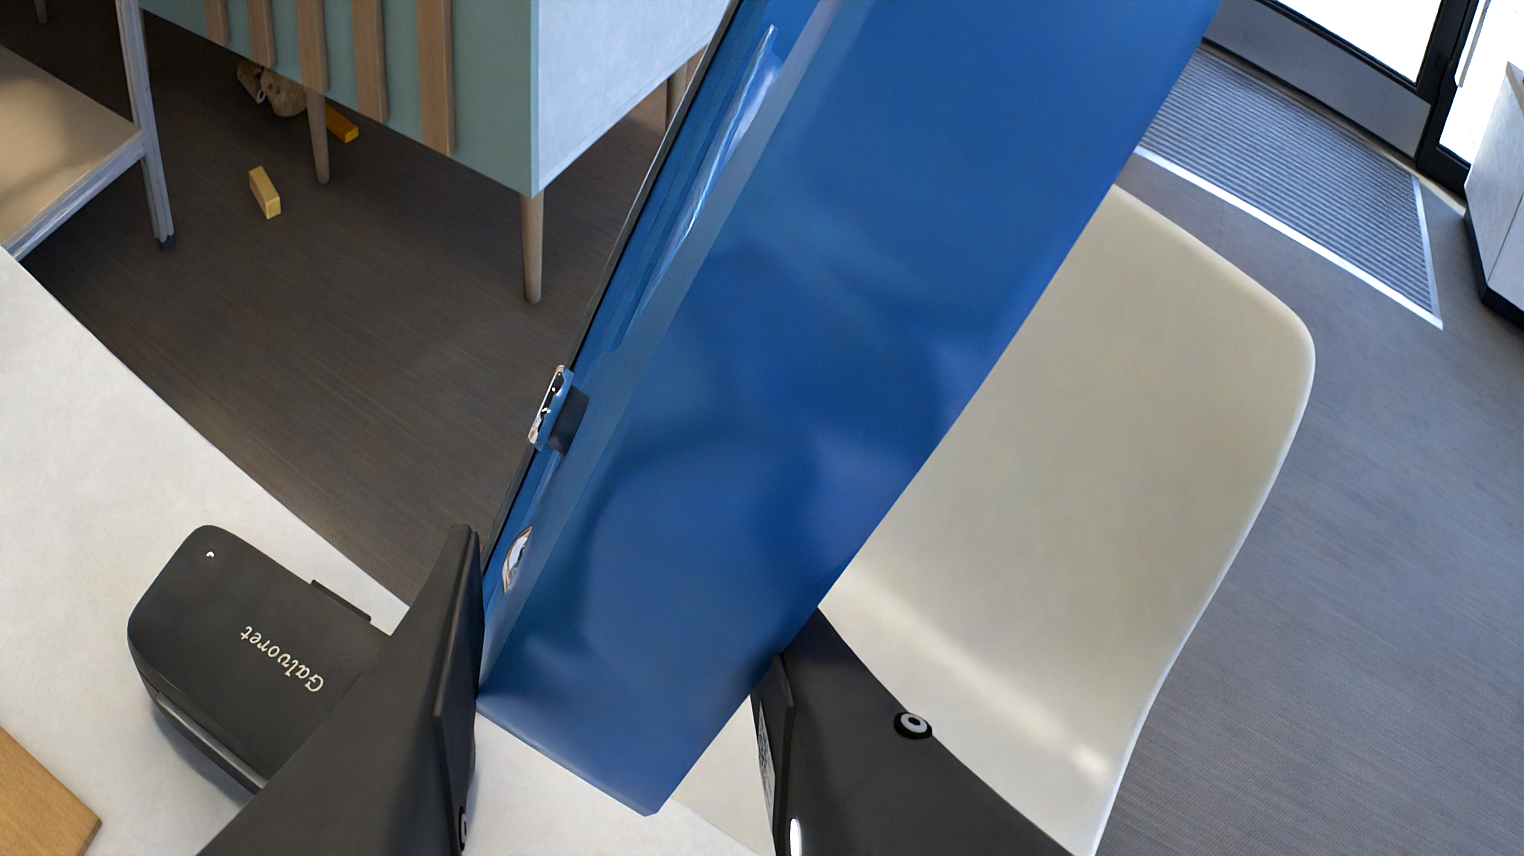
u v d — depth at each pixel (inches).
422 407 63.08
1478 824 52.71
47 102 64.13
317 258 70.70
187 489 18.62
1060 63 3.86
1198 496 28.23
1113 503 30.37
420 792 4.29
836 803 4.35
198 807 14.63
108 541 17.43
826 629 5.49
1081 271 29.38
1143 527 29.79
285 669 14.67
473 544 6.09
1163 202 92.55
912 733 4.71
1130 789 52.81
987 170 4.05
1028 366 31.14
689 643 5.41
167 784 14.73
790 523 4.94
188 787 14.80
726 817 29.48
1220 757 54.67
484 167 62.30
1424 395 80.75
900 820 4.22
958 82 3.91
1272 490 69.57
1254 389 26.46
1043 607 32.65
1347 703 58.04
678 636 5.40
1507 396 83.67
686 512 4.98
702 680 5.54
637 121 87.41
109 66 85.31
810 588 5.13
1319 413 76.24
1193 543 28.62
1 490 17.56
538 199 66.01
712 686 5.56
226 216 72.47
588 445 5.66
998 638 33.35
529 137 59.38
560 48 59.01
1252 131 106.40
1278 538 66.55
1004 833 4.16
